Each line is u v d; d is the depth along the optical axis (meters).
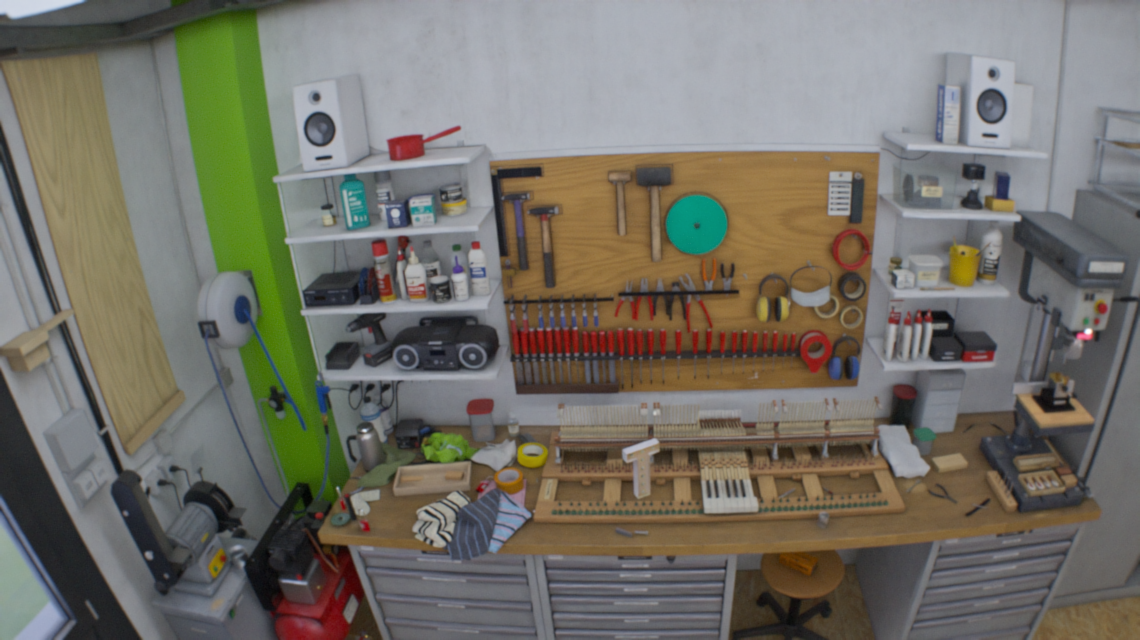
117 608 2.090
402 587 2.524
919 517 2.226
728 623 2.435
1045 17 2.021
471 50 2.314
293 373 2.745
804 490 2.442
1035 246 2.099
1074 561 2.545
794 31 2.187
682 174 2.437
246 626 2.353
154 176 2.449
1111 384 2.136
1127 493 2.360
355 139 2.335
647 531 2.299
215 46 2.152
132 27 2.000
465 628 2.568
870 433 2.513
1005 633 2.420
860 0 2.107
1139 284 1.952
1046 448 2.383
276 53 2.349
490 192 2.546
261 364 2.741
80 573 1.927
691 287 2.605
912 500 2.314
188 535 2.213
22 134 1.706
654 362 2.783
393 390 2.918
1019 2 2.014
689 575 2.333
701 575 2.329
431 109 2.420
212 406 2.900
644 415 2.506
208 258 2.762
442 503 2.422
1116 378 2.148
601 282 2.649
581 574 2.369
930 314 2.575
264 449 3.206
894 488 2.361
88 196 2.033
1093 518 2.090
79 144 1.960
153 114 2.400
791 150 2.362
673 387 2.827
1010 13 2.038
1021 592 2.324
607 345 2.766
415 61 2.343
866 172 2.364
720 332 2.671
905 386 2.714
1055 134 2.202
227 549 2.477
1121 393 2.154
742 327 2.683
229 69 2.191
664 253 2.576
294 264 2.455
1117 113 2.132
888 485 2.381
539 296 2.663
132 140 2.282
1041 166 2.278
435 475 2.678
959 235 2.446
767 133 2.360
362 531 2.384
